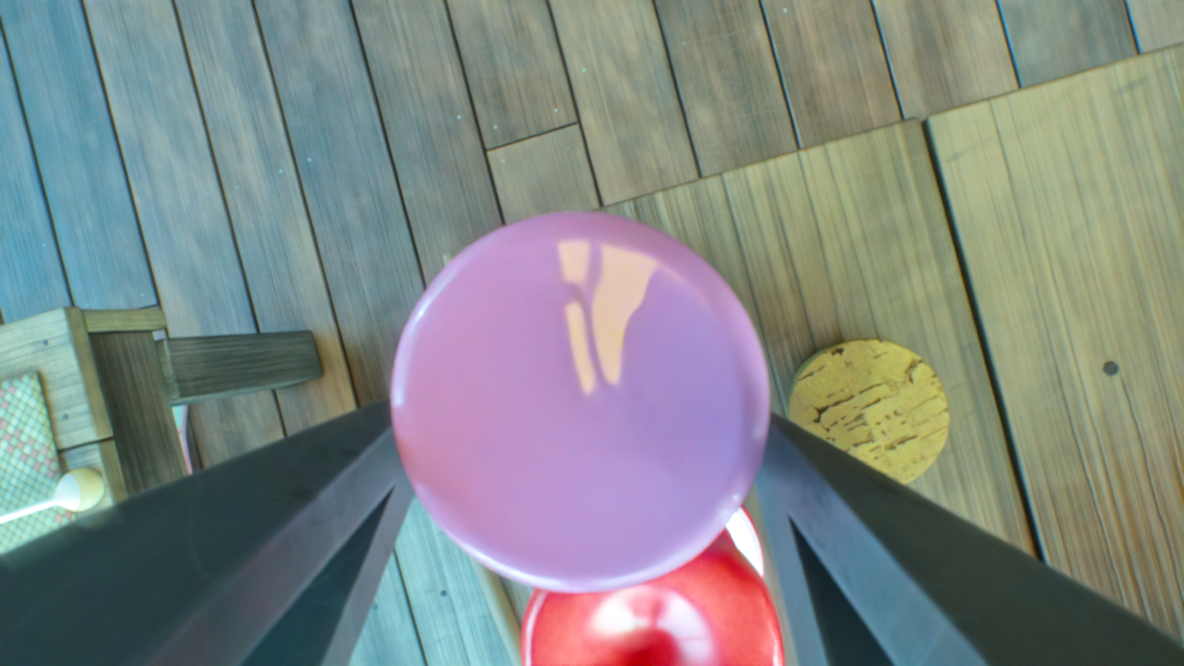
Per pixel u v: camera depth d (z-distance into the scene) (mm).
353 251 1096
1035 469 278
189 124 1128
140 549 66
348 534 89
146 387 774
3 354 705
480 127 1065
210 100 1121
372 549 99
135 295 1149
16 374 703
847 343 249
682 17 1019
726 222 291
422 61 1073
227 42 1115
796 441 105
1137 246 271
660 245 91
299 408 1115
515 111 1056
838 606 96
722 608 200
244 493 77
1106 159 271
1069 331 275
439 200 1075
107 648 54
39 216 1168
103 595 59
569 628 207
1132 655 62
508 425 93
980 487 281
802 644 98
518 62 1053
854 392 250
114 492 698
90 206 1155
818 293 287
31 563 62
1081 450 275
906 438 248
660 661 212
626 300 91
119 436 724
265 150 1111
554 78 1046
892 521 83
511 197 1060
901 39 980
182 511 72
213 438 1137
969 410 281
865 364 249
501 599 612
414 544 630
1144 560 273
